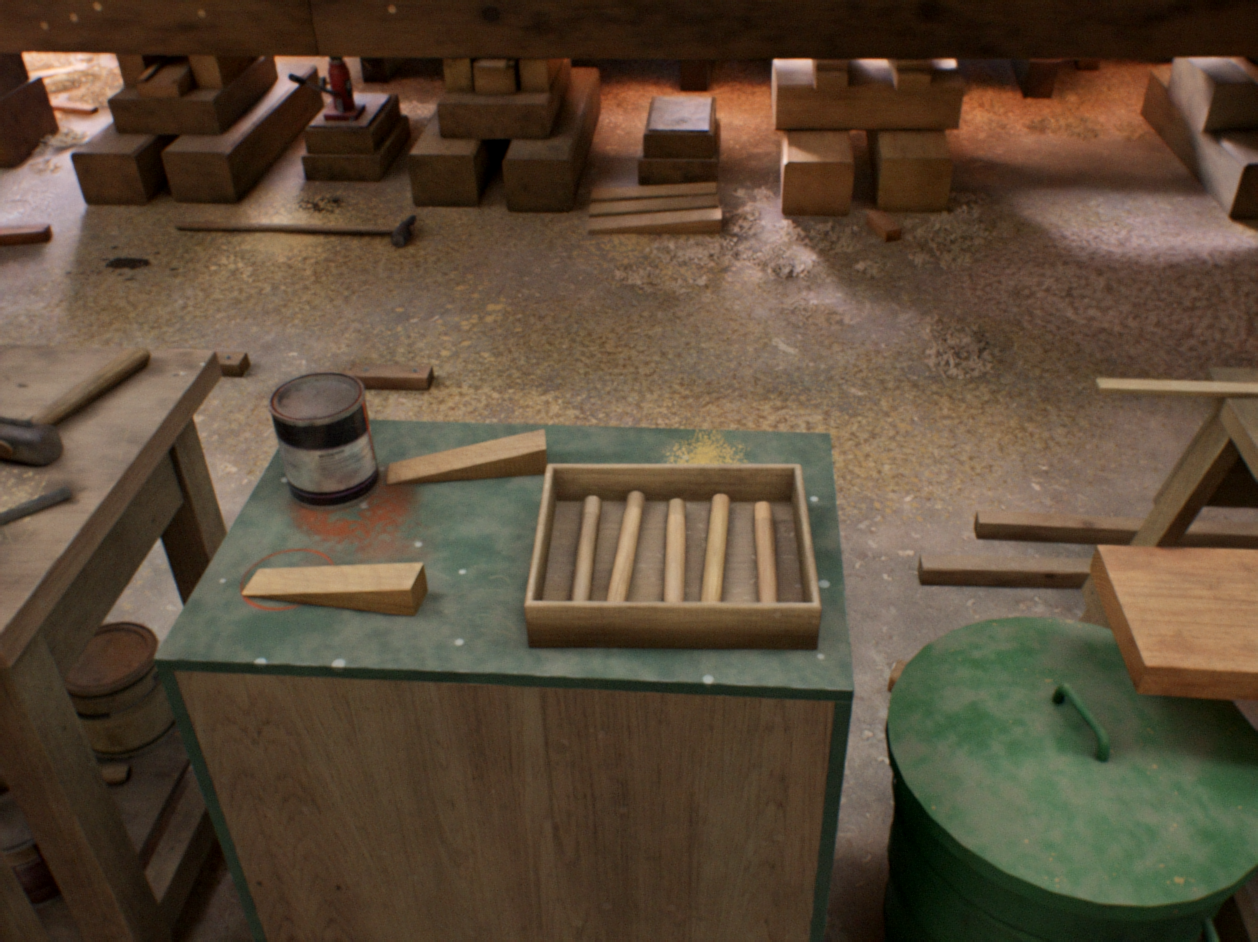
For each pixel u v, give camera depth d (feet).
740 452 4.894
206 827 6.037
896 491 9.226
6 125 15.131
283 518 4.591
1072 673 5.120
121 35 14.114
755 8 13.302
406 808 4.339
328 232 13.361
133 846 5.222
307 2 13.694
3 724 4.449
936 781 4.725
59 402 5.013
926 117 13.821
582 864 4.448
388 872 4.581
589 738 4.029
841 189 13.382
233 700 4.067
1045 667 5.155
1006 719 4.910
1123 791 4.602
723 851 4.329
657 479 4.515
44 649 4.486
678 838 4.307
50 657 4.528
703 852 4.342
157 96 14.123
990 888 4.609
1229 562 4.921
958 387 10.463
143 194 14.139
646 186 14.121
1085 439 9.759
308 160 14.639
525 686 3.908
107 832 4.995
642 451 4.915
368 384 10.617
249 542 4.473
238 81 14.760
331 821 4.421
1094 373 10.609
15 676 4.312
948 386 10.481
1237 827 4.523
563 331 11.470
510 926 4.726
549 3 13.461
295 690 4.011
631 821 4.273
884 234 12.941
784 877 4.388
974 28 13.234
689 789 4.141
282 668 3.952
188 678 4.020
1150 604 4.718
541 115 13.812
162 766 6.169
